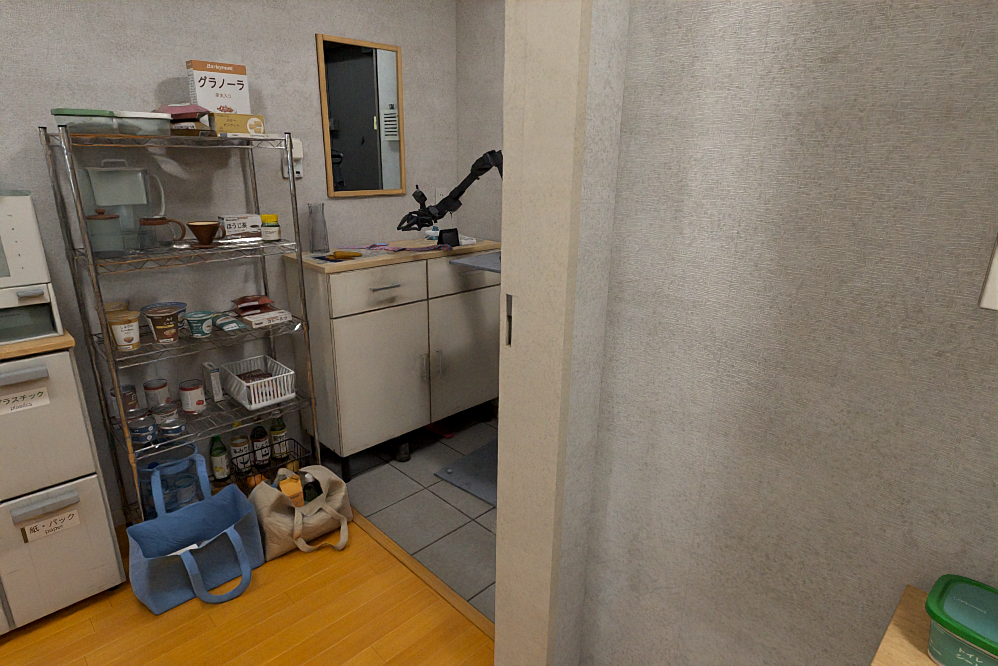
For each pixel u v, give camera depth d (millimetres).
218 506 1953
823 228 690
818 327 718
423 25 2577
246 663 1589
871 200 650
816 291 711
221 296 2228
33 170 1748
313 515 2045
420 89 2643
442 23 2644
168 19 1900
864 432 705
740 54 716
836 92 652
